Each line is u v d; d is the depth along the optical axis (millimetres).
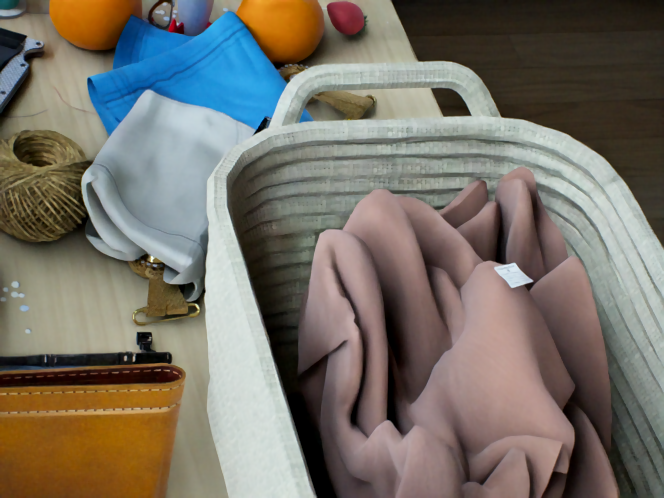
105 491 886
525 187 889
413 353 837
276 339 983
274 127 904
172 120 1112
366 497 781
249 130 1085
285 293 964
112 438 861
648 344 877
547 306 849
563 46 2642
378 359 803
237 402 841
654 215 2377
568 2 2733
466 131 932
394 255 835
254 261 941
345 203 941
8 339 982
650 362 872
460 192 959
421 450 726
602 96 2563
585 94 2560
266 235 936
